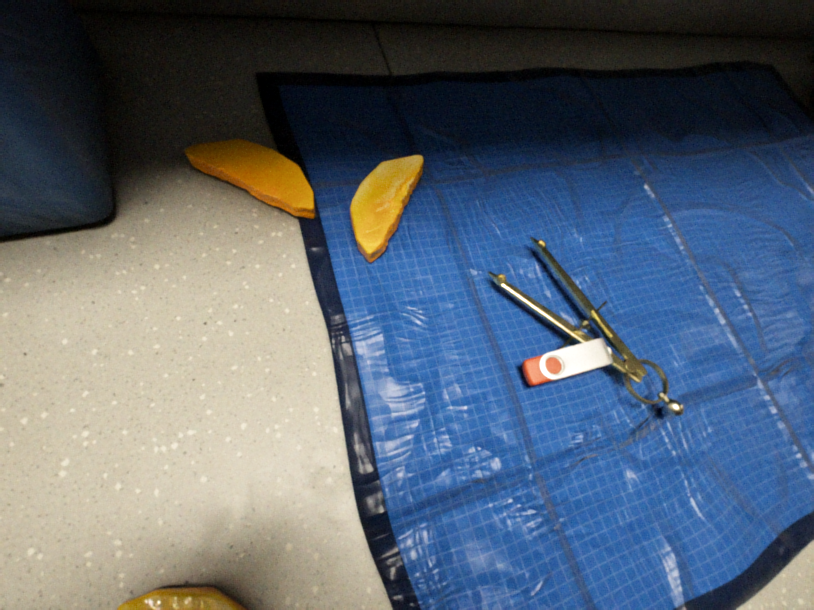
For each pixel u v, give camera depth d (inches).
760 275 15.50
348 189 12.86
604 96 17.72
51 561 7.98
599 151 16.25
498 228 13.60
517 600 9.43
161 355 9.86
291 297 11.14
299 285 11.32
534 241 12.95
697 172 17.11
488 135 15.20
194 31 14.12
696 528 10.95
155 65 13.19
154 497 8.74
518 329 12.25
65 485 8.49
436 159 14.16
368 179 12.34
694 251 15.22
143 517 8.56
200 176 11.97
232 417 9.67
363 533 9.33
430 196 13.48
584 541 10.28
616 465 11.25
